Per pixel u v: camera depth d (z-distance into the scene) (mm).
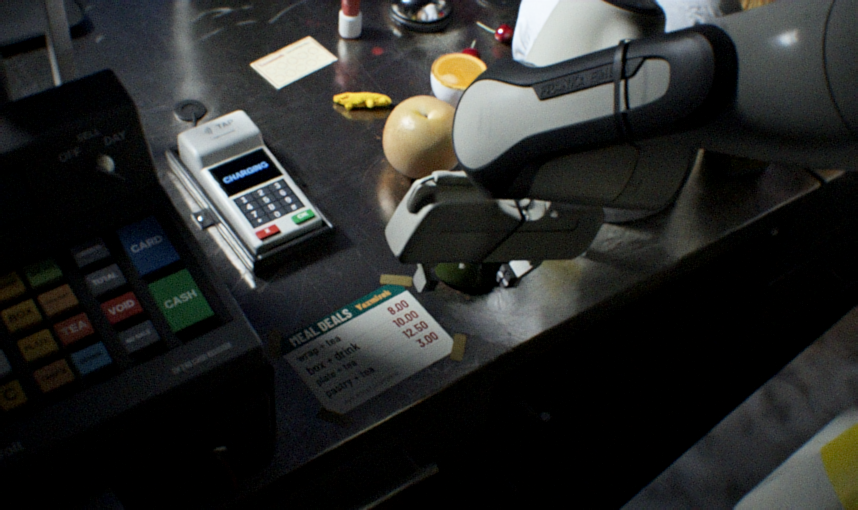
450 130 1227
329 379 1095
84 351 916
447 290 1179
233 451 988
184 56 1394
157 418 930
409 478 1151
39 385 898
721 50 646
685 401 1633
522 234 1020
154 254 973
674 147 827
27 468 875
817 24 615
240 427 969
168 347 939
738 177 1322
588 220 1036
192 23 1437
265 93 1360
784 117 634
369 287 1175
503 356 1132
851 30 591
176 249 987
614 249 1234
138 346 927
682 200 1291
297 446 1045
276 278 1174
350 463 1140
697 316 1437
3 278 936
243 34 1430
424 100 1243
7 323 917
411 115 1226
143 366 927
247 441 991
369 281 1180
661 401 1572
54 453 883
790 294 1561
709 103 648
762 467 1185
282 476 1027
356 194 1261
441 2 1444
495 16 1491
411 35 1452
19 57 1372
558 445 1450
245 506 1023
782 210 1309
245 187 1206
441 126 1222
